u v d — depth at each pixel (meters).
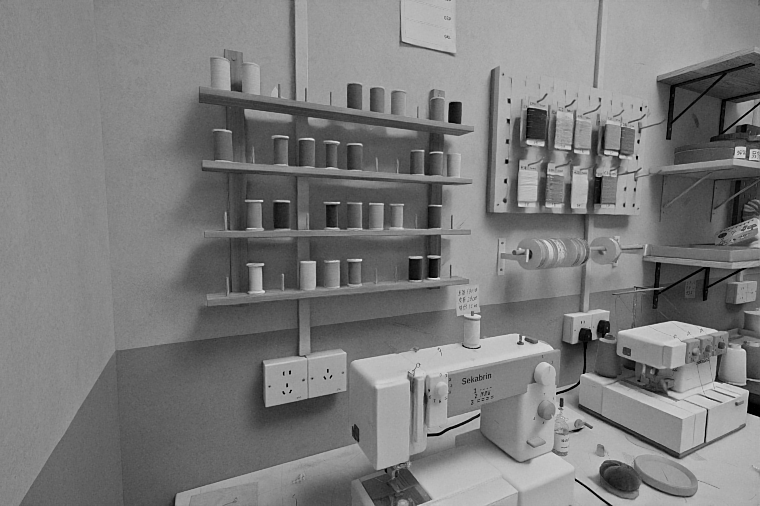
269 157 0.728
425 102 0.869
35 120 0.356
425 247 0.904
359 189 0.816
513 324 1.056
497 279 1.015
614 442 0.877
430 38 0.857
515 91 0.942
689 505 0.688
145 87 0.631
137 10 0.618
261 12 0.699
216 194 0.693
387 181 0.822
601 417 0.970
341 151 0.791
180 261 0.677
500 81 0.918
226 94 0.621
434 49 0.867
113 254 0.632
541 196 1.014
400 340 0.896
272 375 0.733
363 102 0.803
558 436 0.820
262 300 0.676
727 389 0.940
